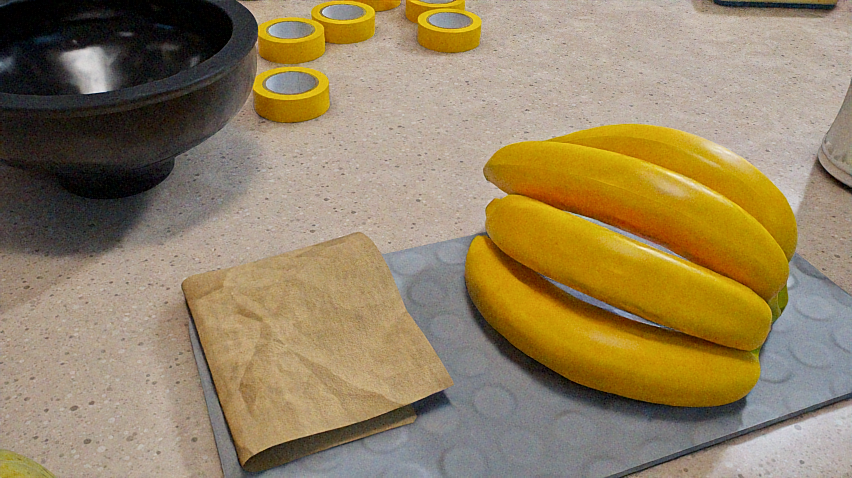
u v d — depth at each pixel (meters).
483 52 0.729
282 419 0.349
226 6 0.533
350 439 0.360
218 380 0.372
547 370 0.401
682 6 0.843
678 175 0.382
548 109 0.641
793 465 0.364
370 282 0.412
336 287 0.409
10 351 0.406
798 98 0.673
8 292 0.442
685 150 0.405
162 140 0.447
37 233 0.487
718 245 0.370
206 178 0.543
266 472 0.346
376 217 0.512
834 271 0.482
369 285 0.410
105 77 0.568
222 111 0.472
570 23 0.793
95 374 0.395
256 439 0.342
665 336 0.373
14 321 0.424
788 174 0.572
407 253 0.475
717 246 0.370
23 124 0.418
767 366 0.408
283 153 0.573
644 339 0.370
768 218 0.390
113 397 0.383
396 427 0.368
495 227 0.416
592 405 0.383
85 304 0.436
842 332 0.431
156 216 0.505
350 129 0.604
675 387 0.364
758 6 0.847
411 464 0.352
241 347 0.381
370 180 0.547
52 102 0.415
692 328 0.361
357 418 0.358
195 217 0.505
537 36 0.764
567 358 0.374
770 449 0.371
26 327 0.420
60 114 0.414
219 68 0.455
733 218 0.370
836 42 0.776
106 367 0.399
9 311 0.430
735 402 0.387
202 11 0.558
